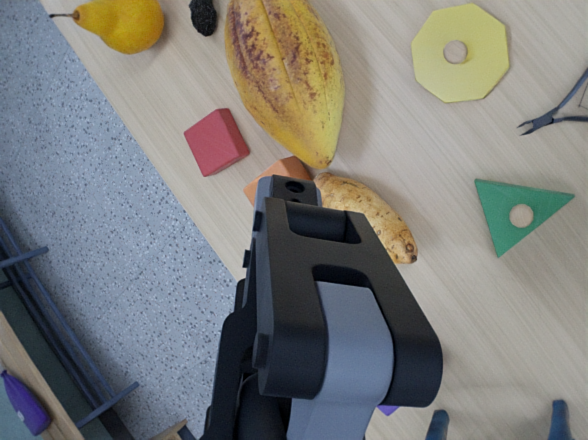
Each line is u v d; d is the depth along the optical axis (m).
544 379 0.380
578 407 0.371
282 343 0.058
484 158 0.360
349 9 0.380
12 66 1.751
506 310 0.382
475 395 0.415
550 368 0.375
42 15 1.591
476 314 0.396
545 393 0.382
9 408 1.735
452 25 0.334
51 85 1.658
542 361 0.377
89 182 1.683
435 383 0.060
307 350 0.058
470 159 0.366
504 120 0.346
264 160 0.459
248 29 0.336
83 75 1.559
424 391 0.061
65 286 1.943
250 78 0.343
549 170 0.339
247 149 0.461
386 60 0.377
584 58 0.308
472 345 0.404
